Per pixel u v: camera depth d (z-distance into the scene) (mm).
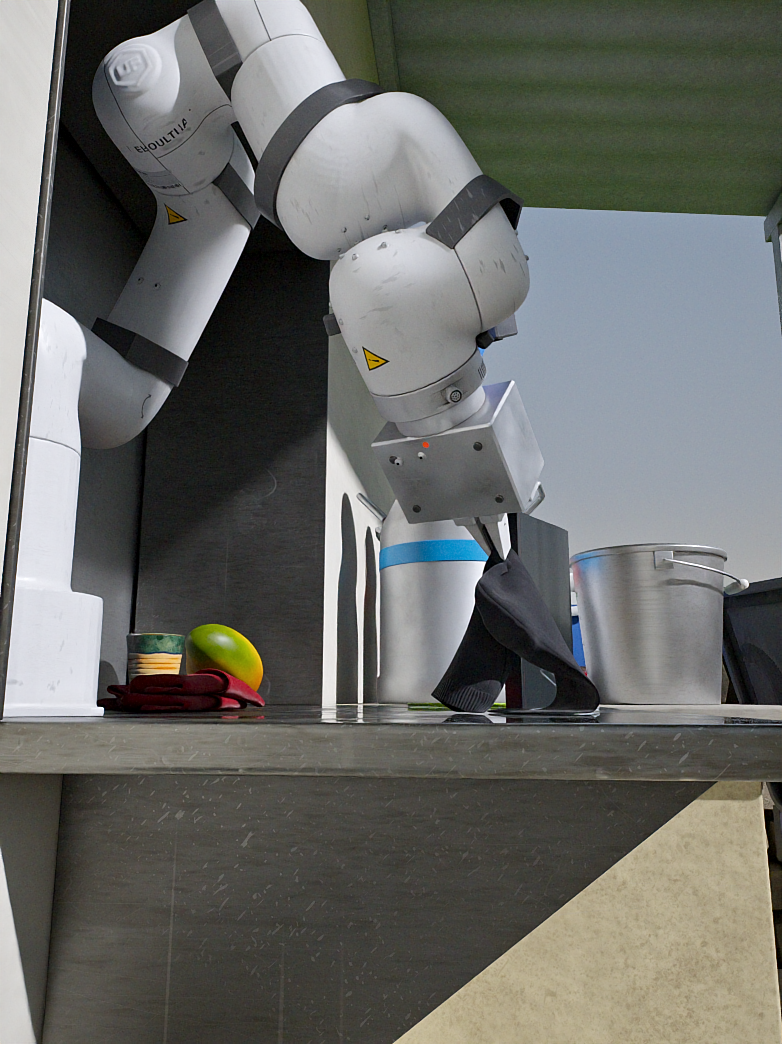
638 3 2127
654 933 1205
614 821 436
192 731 394
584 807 439
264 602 1313
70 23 952
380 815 449
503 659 608
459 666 602
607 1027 1187
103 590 1241
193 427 1386
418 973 431
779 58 2260
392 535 1452
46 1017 444
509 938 430
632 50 2281
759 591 1873
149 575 1341
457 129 2678
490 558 621
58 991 446
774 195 2842
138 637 1184
